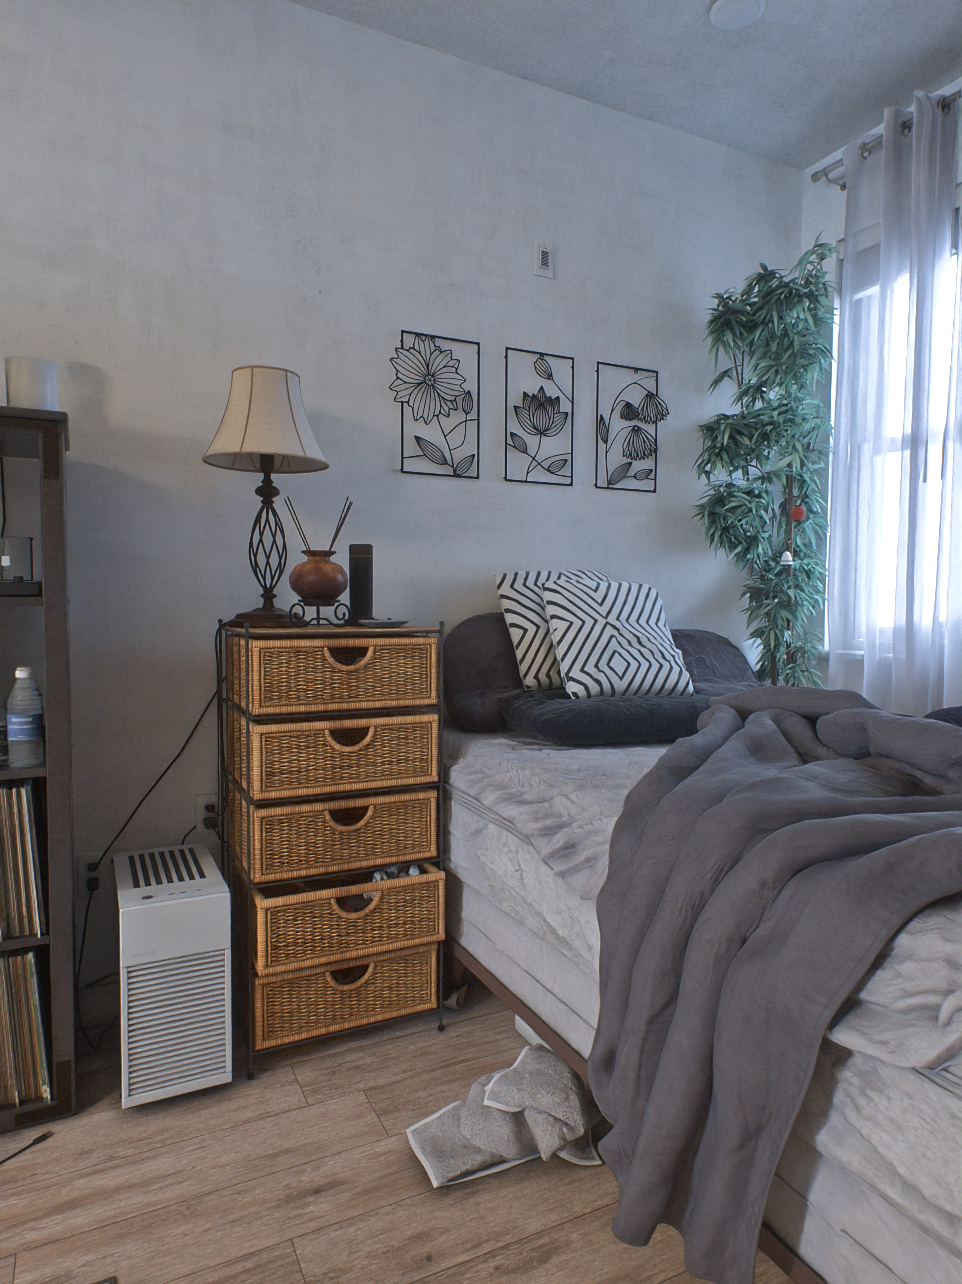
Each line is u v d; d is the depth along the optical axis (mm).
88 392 2068
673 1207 1177
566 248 2663
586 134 2676
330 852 1961
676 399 2891
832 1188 1065
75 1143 1676
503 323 2575
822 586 3055
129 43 2074
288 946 1877
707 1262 1113
